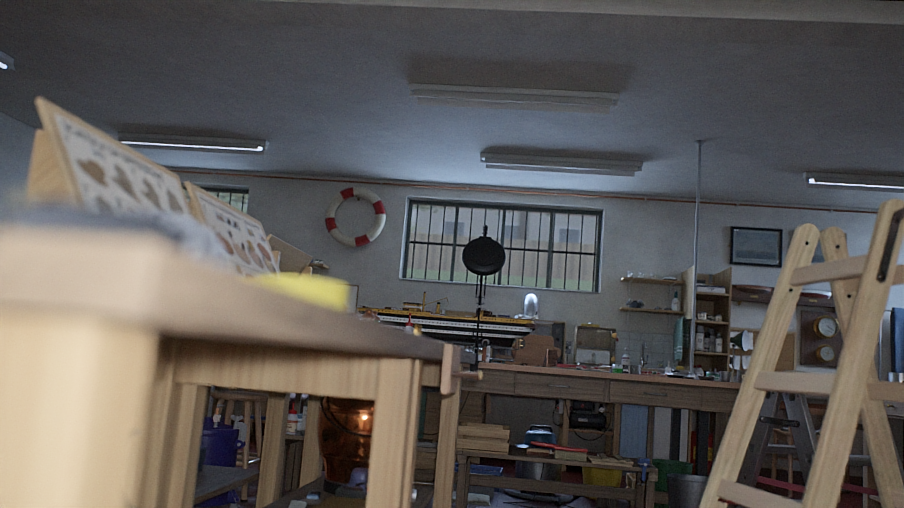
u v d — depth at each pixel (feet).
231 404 13.437
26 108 18.943
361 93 15.907
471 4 10.521
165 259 1.167
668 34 10.817
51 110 3.834
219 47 14.070
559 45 12.797
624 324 22.106
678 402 12.102
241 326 1.498
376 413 4.672
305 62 14.458
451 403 8.525
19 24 13.760
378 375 4.711
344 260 23.092
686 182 20.851
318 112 17.390
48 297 1.131
